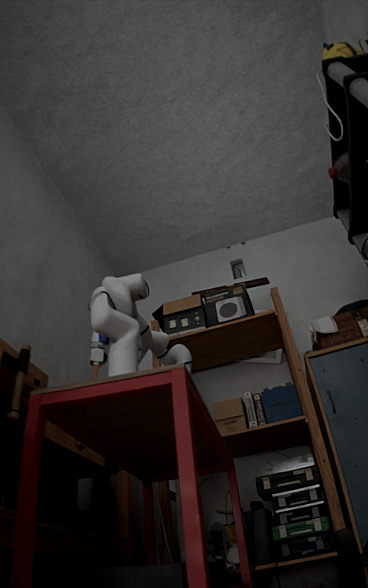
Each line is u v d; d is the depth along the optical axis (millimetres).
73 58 2074
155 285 3496
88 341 2840
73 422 1131
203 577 627
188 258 3583
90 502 2189
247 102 2422
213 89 2340
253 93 2371
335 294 2816
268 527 1644
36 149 2539
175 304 2653
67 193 2872
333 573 1729
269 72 2258
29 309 2180
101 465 1552
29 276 2266
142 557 1759
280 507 1680
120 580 764
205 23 1986
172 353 1924
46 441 1316
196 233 3340
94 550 1306
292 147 2730
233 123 2546
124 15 1903
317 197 3125
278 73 2265
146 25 1967
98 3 1829
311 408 1849
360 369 2007
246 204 3135
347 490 1662
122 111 2412
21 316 2084
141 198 2995
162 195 2998
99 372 2879
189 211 3143
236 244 3490
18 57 2012
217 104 2430
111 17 1902
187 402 871
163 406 1107
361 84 1156
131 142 2608
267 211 3211
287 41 2094
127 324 1212
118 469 1783
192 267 3493
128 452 1433
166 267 3602
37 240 2436
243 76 2273
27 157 2493
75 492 1811
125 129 2518
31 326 2156
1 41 1910
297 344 2669
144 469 1652
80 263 2979
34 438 901
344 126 1600
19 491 817
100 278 3284
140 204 3039
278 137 2653
